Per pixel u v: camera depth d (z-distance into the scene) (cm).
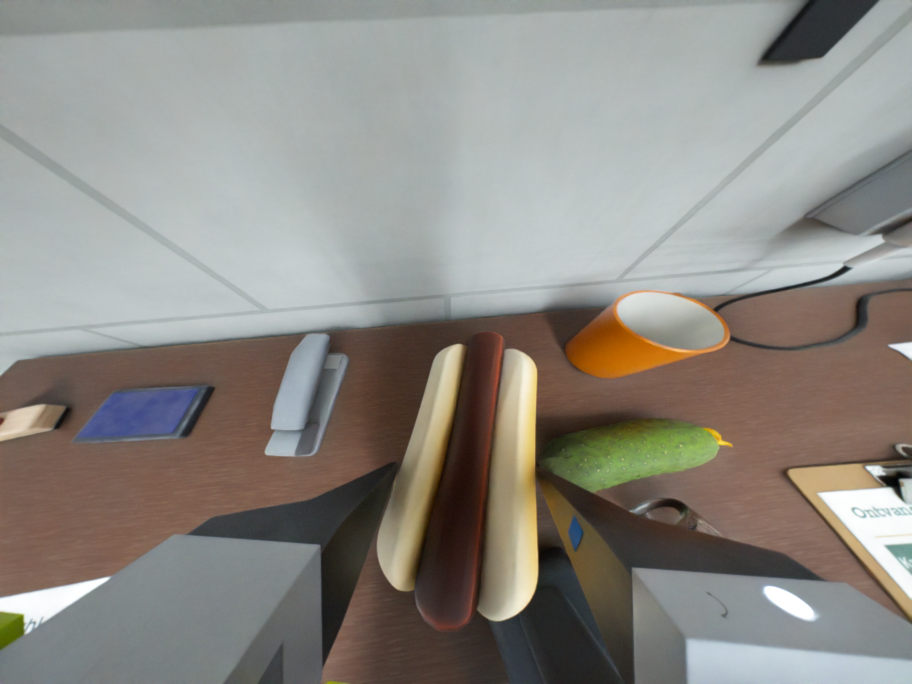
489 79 10.1
